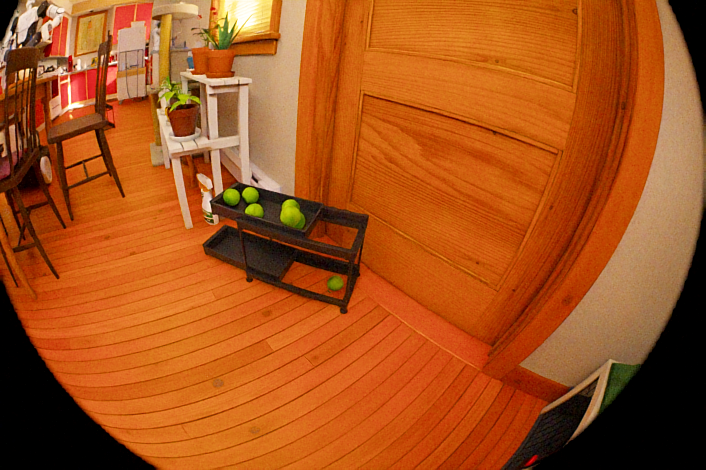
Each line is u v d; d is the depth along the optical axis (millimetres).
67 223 724
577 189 377
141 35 3231
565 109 375
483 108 518
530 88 425
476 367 502
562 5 316
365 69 747
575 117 361
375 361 556
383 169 786
